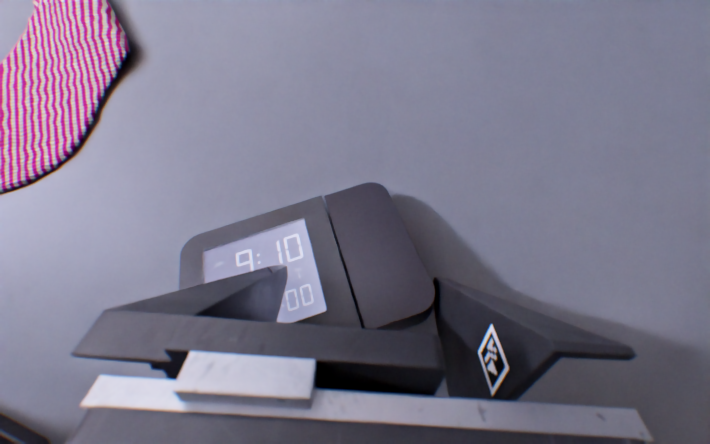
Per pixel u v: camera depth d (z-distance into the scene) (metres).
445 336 0.138
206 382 0.052
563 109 0.224
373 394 0.057
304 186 0.209
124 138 0.214
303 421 0.053
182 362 0.058
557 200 0.210
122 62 0.220
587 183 0.213
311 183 0.210
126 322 0.064
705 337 0.194
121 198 0.206
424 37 0.234
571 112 0.224
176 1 0.238
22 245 0.199
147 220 0.203
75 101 0.216
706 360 0.191
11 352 0.186
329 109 0.221
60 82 0.218
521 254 0.202
